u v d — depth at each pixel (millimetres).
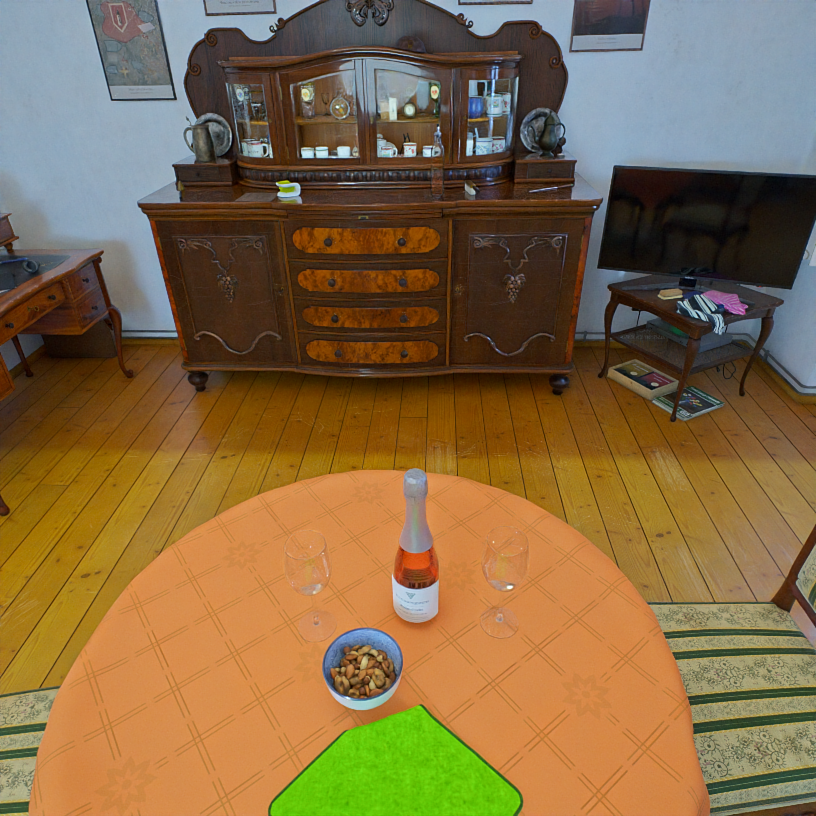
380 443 2836
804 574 1362
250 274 2862
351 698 868
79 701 937
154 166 3226
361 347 2978
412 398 3186
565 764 849
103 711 928
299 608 1092
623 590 1103
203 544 1235
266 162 2834
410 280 2785
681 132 3001
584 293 3487
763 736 1169
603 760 852
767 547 2216
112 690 959
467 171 2801
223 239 2776
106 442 2888
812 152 2990
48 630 1962
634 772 838
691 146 3033
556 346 2989
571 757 857
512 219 2661
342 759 859
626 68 2863
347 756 862
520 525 1264
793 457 2680
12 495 2559
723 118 2957
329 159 2792
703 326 2628
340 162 2797
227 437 2904
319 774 842
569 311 2884
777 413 2991
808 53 2792
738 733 1176
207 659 1005
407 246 2697
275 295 2916
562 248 2716
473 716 912
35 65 2989
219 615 1082
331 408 3115
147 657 1010
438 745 873
